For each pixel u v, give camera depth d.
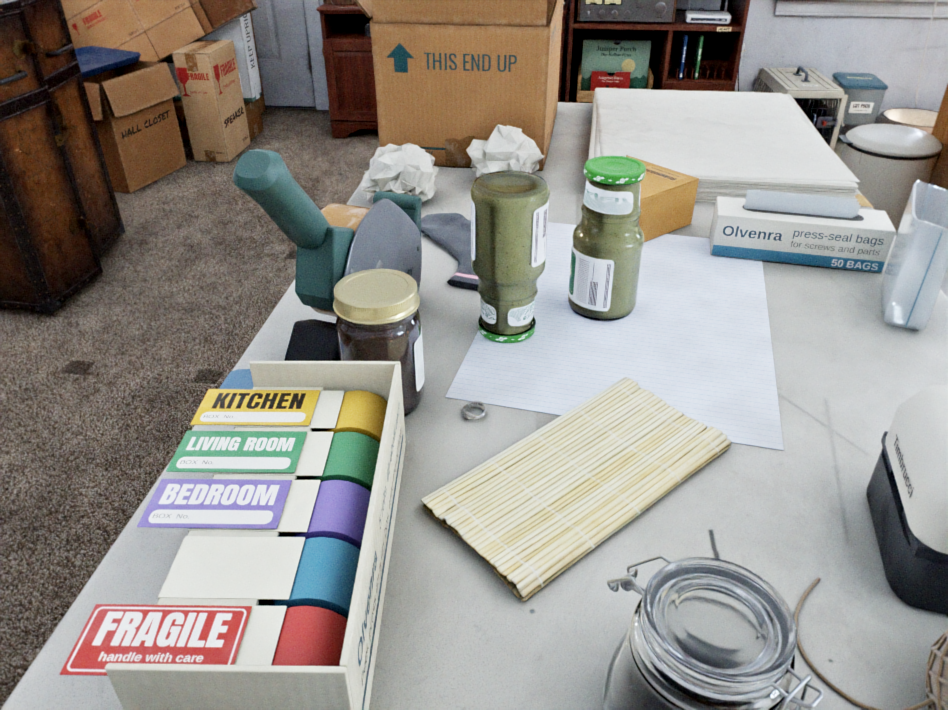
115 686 0.378
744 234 0.915
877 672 0.460
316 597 0.433
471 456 0.629
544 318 0.816
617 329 0.796
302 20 3.957
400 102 1.176
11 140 2.059
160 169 3.282
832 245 0.896
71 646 0.479
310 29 3.955
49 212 2.227
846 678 0.457
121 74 3.300
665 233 0.995
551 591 0.513
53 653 0.474
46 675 0.462
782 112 1.351
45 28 2.256
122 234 2.746
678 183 0.974
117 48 3.461
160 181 3.273
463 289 0.874
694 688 0.362
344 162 3.463
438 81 1.148
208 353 2.124
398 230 0.767
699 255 0.943
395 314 0.609
